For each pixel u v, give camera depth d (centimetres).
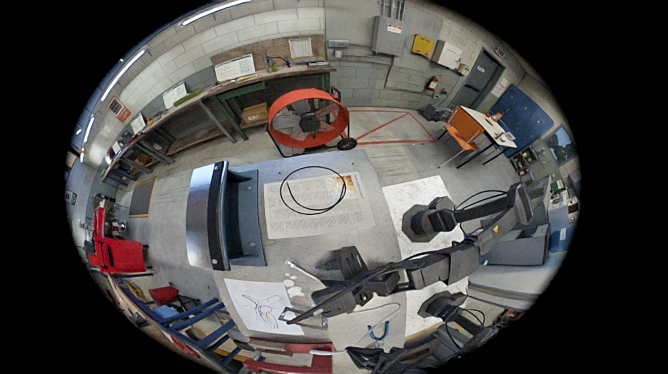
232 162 144.7
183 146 139.4
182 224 111.9
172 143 157.4
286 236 36.1
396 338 14.6
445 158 139.6
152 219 112.2
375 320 21.7
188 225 26.6
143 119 79.3
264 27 35.6
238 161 144.8
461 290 30.0
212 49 43.3
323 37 60.7
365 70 114.0
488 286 28.6
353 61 99.7
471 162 137.2
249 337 15.4
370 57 90.6
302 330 20.5
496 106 110.0
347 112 97.1
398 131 158.8
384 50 71.7
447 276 10.4
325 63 83.6
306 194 41.3
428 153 142.7
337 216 38.2
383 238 34.9
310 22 37.7
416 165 135.3
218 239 25.4
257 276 30.5
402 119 171.5
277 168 45.7
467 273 9.4
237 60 70.2
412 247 45.8
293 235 36.2
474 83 93.6
